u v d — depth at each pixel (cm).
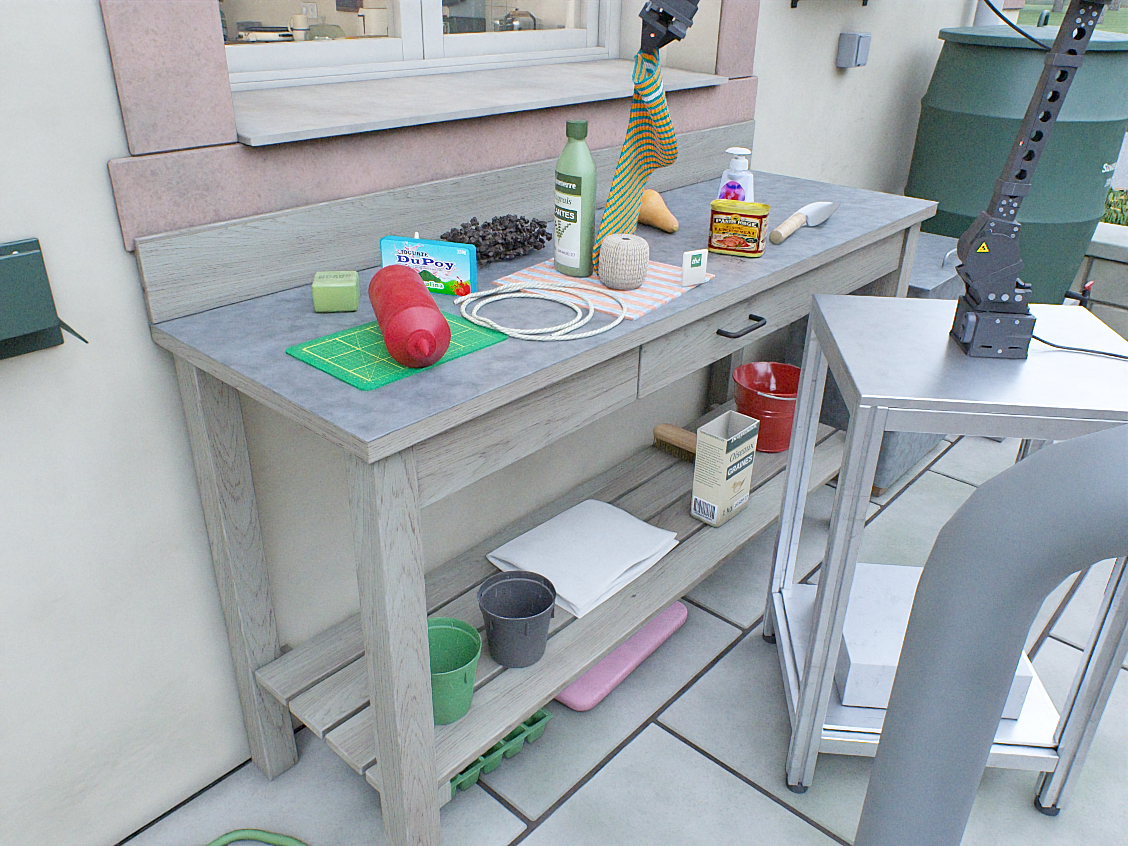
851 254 177.6
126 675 138.4
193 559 140.8
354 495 103.2
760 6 208.9
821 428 228.9
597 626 158.4
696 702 177.9
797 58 228.5
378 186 143.2
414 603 110.3
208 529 138.5
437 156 150.2
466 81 174.1
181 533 137.7
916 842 28.5
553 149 170.5
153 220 118.1
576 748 166.9
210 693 151.8
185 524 137.7
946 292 229.5
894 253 194.5
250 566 140.3
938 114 263.3
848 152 267.1
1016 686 151.9
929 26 281.5
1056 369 132.6
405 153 145.1
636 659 184.9
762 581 213.7
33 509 119.6
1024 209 254.8
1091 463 21.6
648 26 124.9
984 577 23.8
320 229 136.5
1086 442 22.1
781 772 162.7
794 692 161.7
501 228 152.7
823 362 163.5
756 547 226.3
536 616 142.6
